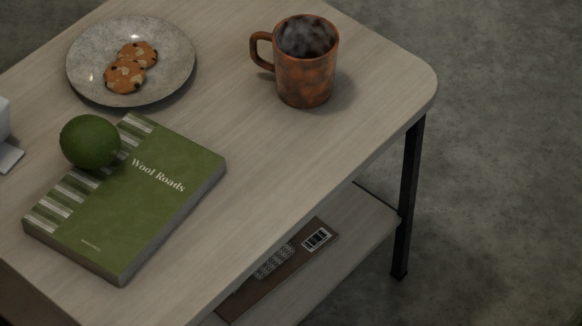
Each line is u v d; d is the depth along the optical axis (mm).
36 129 1433
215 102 1461
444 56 2112
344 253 1648
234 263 1302
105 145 1327
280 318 1579
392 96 1466
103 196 1337
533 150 1966
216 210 1350
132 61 1482
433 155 1960
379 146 1414
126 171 1361
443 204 1892
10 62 2106
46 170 1390
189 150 1382
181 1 1582
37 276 1292
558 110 2025
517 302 1770
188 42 1507
